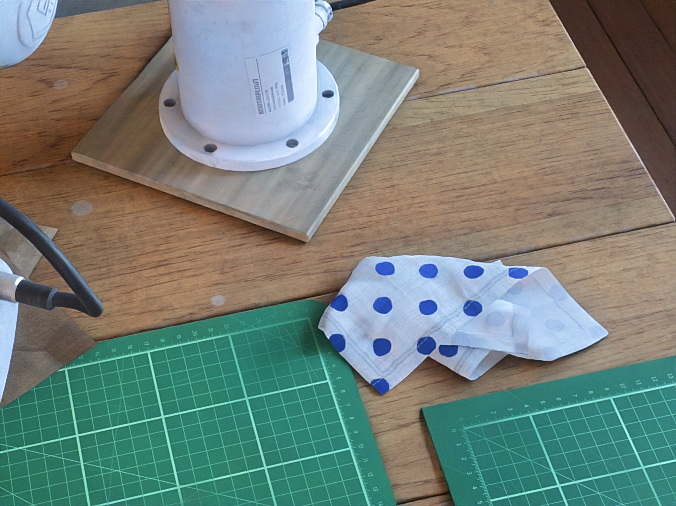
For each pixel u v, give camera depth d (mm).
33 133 1008
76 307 563
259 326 886
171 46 1056
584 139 1000
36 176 979
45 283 915
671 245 932
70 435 832
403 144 998
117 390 854
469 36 1075
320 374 861
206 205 955
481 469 815
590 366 867
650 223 946
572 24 2276
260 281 914
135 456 822
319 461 819
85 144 987
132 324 891
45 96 1034
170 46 1056
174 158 977
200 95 950
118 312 898
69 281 553
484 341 864
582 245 933
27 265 923
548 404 845
